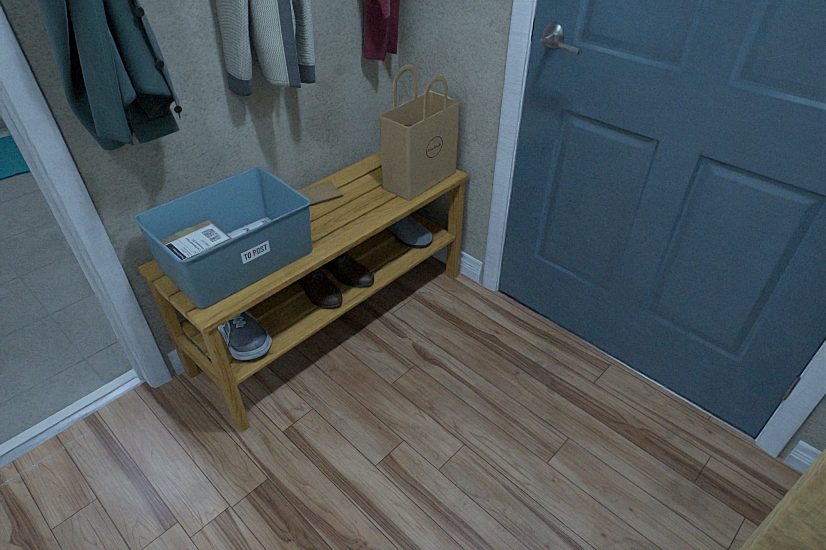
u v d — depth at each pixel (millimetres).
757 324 1496
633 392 1800
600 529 1470
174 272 1420
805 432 1543
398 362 1894
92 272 1527
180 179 1553
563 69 1525
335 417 1729
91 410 1752
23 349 1947
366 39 1753
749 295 1466
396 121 1773
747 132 1283
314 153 1860
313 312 1779
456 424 1709
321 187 1862
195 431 1695
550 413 1739
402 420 1720
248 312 1780
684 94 1338
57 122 1275
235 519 1492
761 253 1393
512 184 1857
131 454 1639
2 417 1740
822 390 1435
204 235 1510
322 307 1786
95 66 1131
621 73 1419
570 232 1777
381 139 1744
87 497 1543
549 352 1927
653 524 1481
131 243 1536
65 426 1710
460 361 1897
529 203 1837
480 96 1767
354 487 1557
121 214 1478
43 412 1752
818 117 1179
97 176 1390
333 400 1777
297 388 1813
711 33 1240
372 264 1959
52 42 1122
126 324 1631
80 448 1656
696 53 1279
